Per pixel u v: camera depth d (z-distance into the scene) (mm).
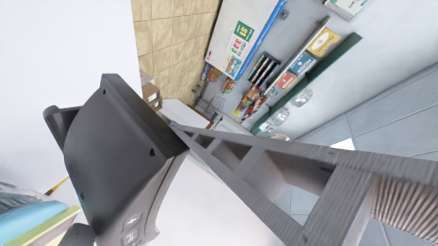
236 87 3406
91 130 80
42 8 197
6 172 282
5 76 205
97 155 74
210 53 2483
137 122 69
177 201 515
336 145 2330
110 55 324
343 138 2302
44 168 351
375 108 2122
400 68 1932
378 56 1959
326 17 1960
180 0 1328
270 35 2406
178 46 1744
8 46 191
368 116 2144
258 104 2947
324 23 1852
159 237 447
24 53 208
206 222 508
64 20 224
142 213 78
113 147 71
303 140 3238
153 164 62
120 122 75
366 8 1749
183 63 2117
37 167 333
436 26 1597
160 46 1467
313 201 2088
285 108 3139
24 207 209
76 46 258
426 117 1523
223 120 4104
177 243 452
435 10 1538
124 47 342
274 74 2786
